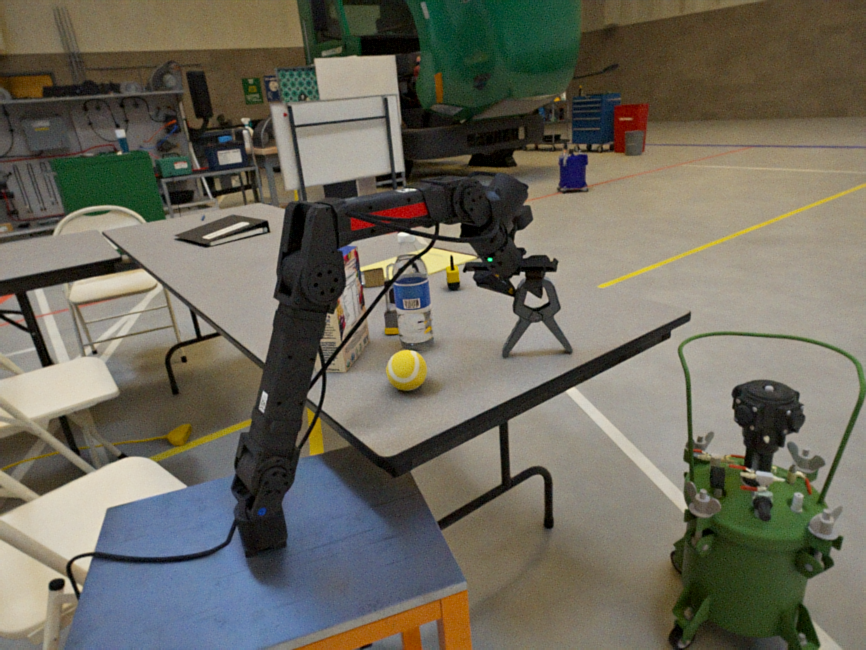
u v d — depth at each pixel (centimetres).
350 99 411.0
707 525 115.7
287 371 71.5
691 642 128.7
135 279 294.5
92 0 1127.9
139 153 471.7
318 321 72.3
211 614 67.7
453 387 95.8
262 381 74.2
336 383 100.7
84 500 124.8
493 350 108.0
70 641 65.9
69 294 281.5
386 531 78.1
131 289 279.7
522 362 102.3
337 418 89.5
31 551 88.3
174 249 213.7
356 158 425.5
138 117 644.1
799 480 124.0
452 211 81.2
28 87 1313.4
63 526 117.4
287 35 1364.1
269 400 71.9
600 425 214.4
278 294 72.7
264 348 118.1
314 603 67.9
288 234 72.0
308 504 84.8
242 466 74.4
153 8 1190.4
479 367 101.9
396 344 114.4
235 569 74.0
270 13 1327.0
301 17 928.8
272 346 73.2
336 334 101.6
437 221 78.0
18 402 172.6
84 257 213.4
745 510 115.0
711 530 118.5
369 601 67.5
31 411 165.7
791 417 107.7
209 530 81.3
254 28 1318.9
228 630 65.4
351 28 1450.0
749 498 116.9
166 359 261.0
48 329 369.2
